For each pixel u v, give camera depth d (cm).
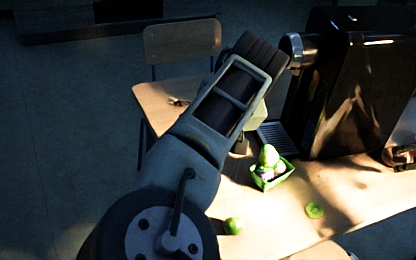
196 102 39.4
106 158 216.3
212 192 33.6
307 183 111.3
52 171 205.1
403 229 199.2
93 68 284.1
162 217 28.9
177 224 27.8
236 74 46.0
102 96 259.4
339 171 116.4
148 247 27.1
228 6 396.5
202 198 32.6
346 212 104.5
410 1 275.4
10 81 261.8
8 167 204.2
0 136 221.1
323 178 113.5
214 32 174.0
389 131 118.1
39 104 246.3
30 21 282.4
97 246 26.0
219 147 36.7
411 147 104.8
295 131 124.1
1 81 260.8
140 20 321.5
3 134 222.5
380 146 122.1
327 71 100.0
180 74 289.8
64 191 195.9
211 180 34.1
